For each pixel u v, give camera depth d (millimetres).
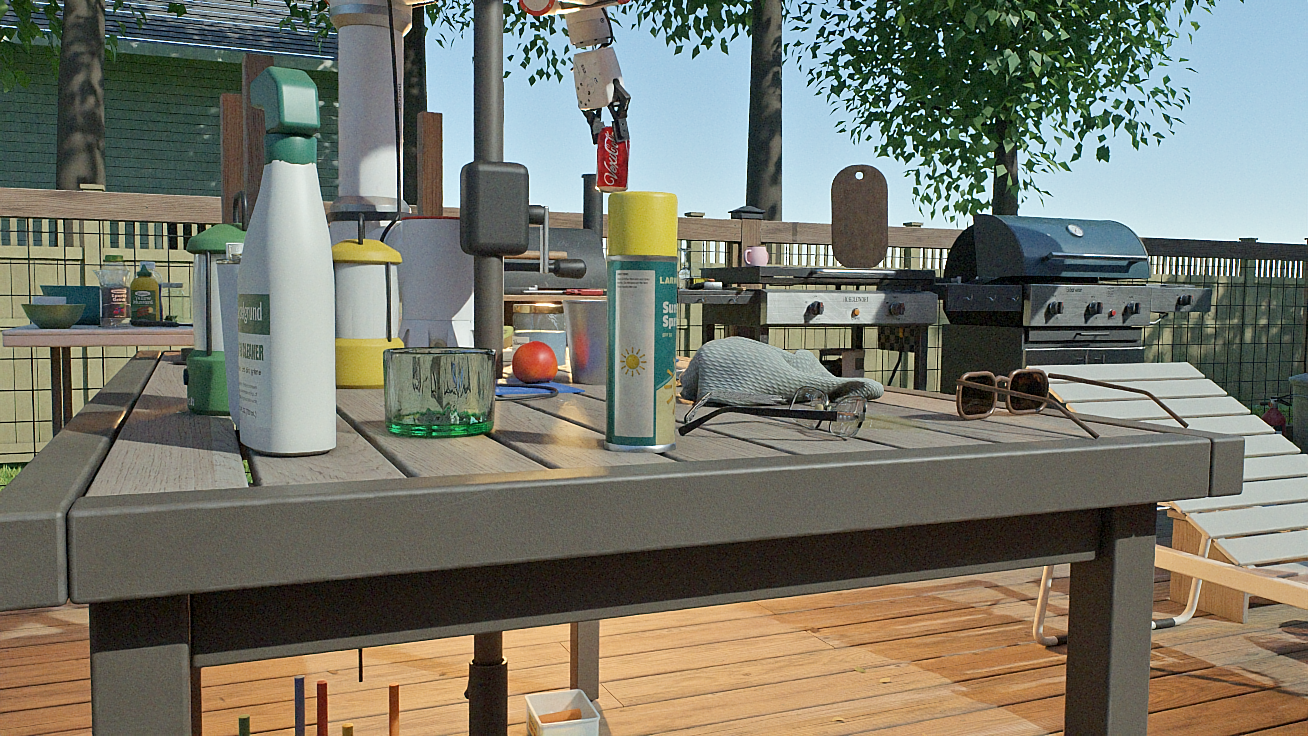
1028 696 2251
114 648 583
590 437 825
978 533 838
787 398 928
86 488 630
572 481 637
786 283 3739
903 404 1103
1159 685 2324
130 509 541
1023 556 859
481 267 1350
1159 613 2857
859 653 2511
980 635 2655
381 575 596
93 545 535
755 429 885
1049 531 868
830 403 1105
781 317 3609
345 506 584
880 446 793
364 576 592
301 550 576
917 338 3922
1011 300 4066
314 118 707
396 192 1520
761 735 2036
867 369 10109
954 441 825
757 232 4348
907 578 813
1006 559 852
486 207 1329
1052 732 2070
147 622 589
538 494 628
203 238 930
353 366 1197
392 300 1224
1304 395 5398
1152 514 896
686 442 803
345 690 2242
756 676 2352
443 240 1416
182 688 599
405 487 601
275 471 655
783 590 769
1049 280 4788
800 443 804
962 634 2661
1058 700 2230
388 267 1212
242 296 730
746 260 3910
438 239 1415
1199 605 2890
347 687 2259
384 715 2112
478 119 1339
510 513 622
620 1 1762
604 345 1284
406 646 2524
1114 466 813
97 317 3089
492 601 682
